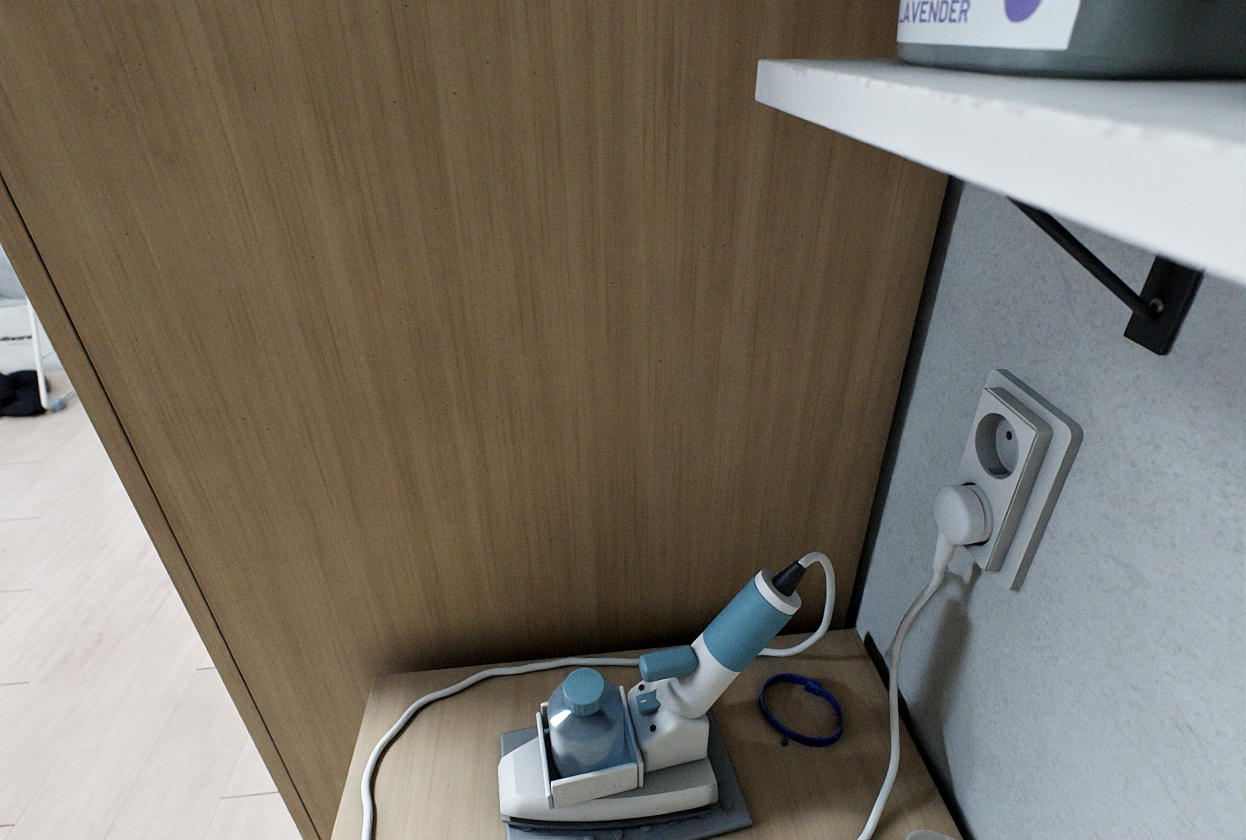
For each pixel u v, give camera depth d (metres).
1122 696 0.324
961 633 0.460
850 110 0.209
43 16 0.326
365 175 0.380
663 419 0.491
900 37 0.253
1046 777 0.383
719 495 0.535
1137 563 0.311
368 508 0.501
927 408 0.486
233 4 0.332
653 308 0.444
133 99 0.348
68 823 1.226
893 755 0.476
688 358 0.467
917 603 0.449
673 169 0.399
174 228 0.383
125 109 0.350
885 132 0.188
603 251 0.420
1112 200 0.112
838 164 0.409
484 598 0.563
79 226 0.376
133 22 0.331
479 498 0.508
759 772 0.491
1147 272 0.296
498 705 0.540
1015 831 0.414
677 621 0.606
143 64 0.341
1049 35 0.184
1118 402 0.316
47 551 1.859
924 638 0.511
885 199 0.424
